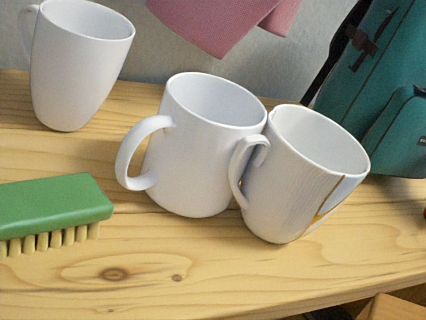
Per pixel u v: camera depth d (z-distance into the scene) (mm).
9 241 321
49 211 318
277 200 396
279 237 421
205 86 435
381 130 549
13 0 473
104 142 465
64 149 433
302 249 450
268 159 393
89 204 339
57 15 437
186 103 439
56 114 429
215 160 382
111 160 448
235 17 469
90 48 390
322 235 480
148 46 581
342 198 397
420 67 555
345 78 574
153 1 475
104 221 382
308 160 368
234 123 444
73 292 317
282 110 430
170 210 411
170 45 594
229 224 439
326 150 454
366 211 551
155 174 402
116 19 450
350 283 436
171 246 389
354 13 597
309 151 461
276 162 387
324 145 454
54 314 297
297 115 444
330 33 696
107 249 360
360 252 481
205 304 354
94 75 408
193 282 367
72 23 452
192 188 396
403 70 549
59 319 296
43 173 398
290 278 412
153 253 375
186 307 345
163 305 338
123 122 506
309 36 682
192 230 414
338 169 446
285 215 400
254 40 645
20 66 522
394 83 556
